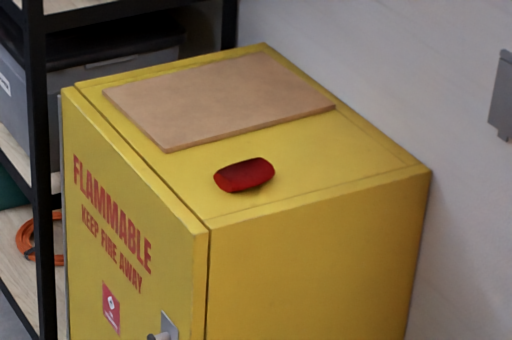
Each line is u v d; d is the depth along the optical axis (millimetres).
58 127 2841
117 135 2371
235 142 2330
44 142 2743
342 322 2358
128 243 2391
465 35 2057
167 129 2352
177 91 2477
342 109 2423
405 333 2457
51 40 2812
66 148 2595
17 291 3282
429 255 2313
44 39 2602
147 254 2311
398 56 2247
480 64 2040
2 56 2920
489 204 2110
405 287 2376
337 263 2264
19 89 2870
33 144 2742
